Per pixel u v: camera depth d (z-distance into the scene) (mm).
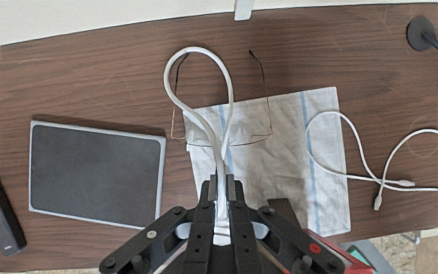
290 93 334
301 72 333
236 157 341
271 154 341
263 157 342
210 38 327
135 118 336
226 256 103
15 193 343
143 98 333
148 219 339
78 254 353
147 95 333
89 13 280
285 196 347
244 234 109
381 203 352
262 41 329
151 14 308
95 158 331
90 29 325
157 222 123
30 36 315
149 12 302
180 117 336
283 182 345
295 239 111
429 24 324
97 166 332
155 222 123
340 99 337
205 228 113
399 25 328
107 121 335
